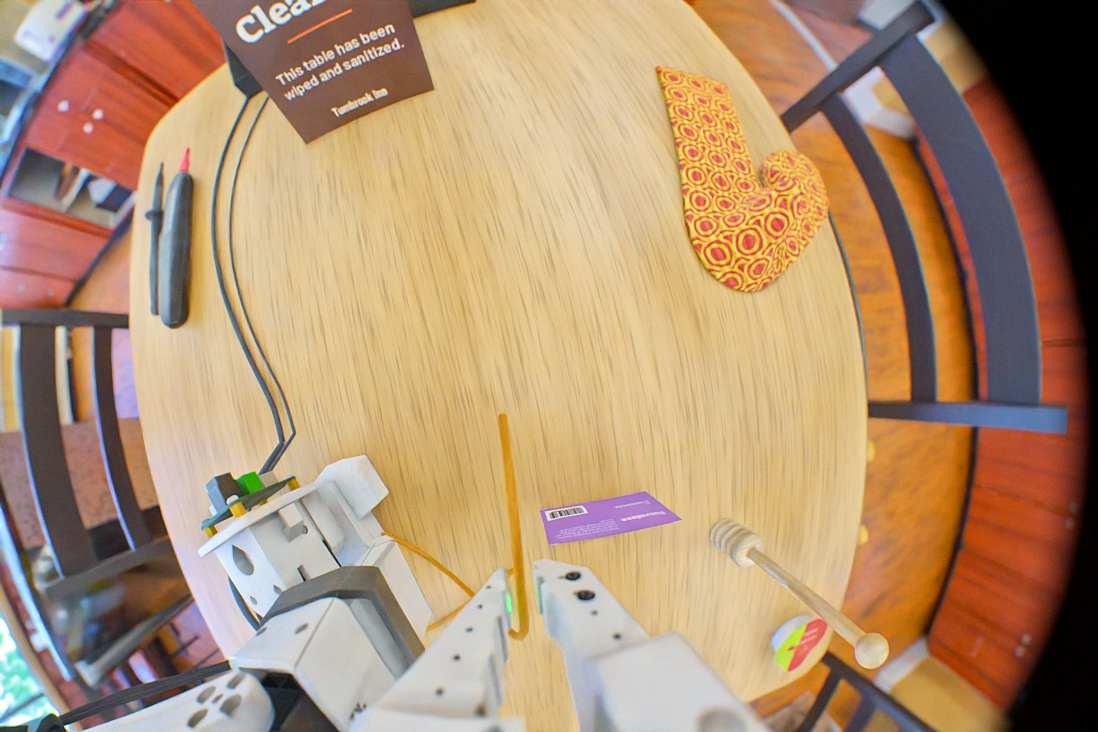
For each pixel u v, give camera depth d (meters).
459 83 0.135
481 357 0.151
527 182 0.137
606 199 0.129
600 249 0.133
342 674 0.068
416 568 0.170
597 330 0.138
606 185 0.128
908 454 0.500
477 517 0.160
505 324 0.147
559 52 0.119
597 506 0.137
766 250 0.095
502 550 0.159
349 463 0.155
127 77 0.426
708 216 0.113
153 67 0.441
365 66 0.115
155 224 0.179
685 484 0.135
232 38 0.073
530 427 0.150
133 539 0.309
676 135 0.111
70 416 1.440
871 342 0.543
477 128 0.138
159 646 1.525
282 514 0.115
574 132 0.127
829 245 0.096
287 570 0.106
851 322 0.098
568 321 0.141
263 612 0.106
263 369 0.180
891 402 0.142
